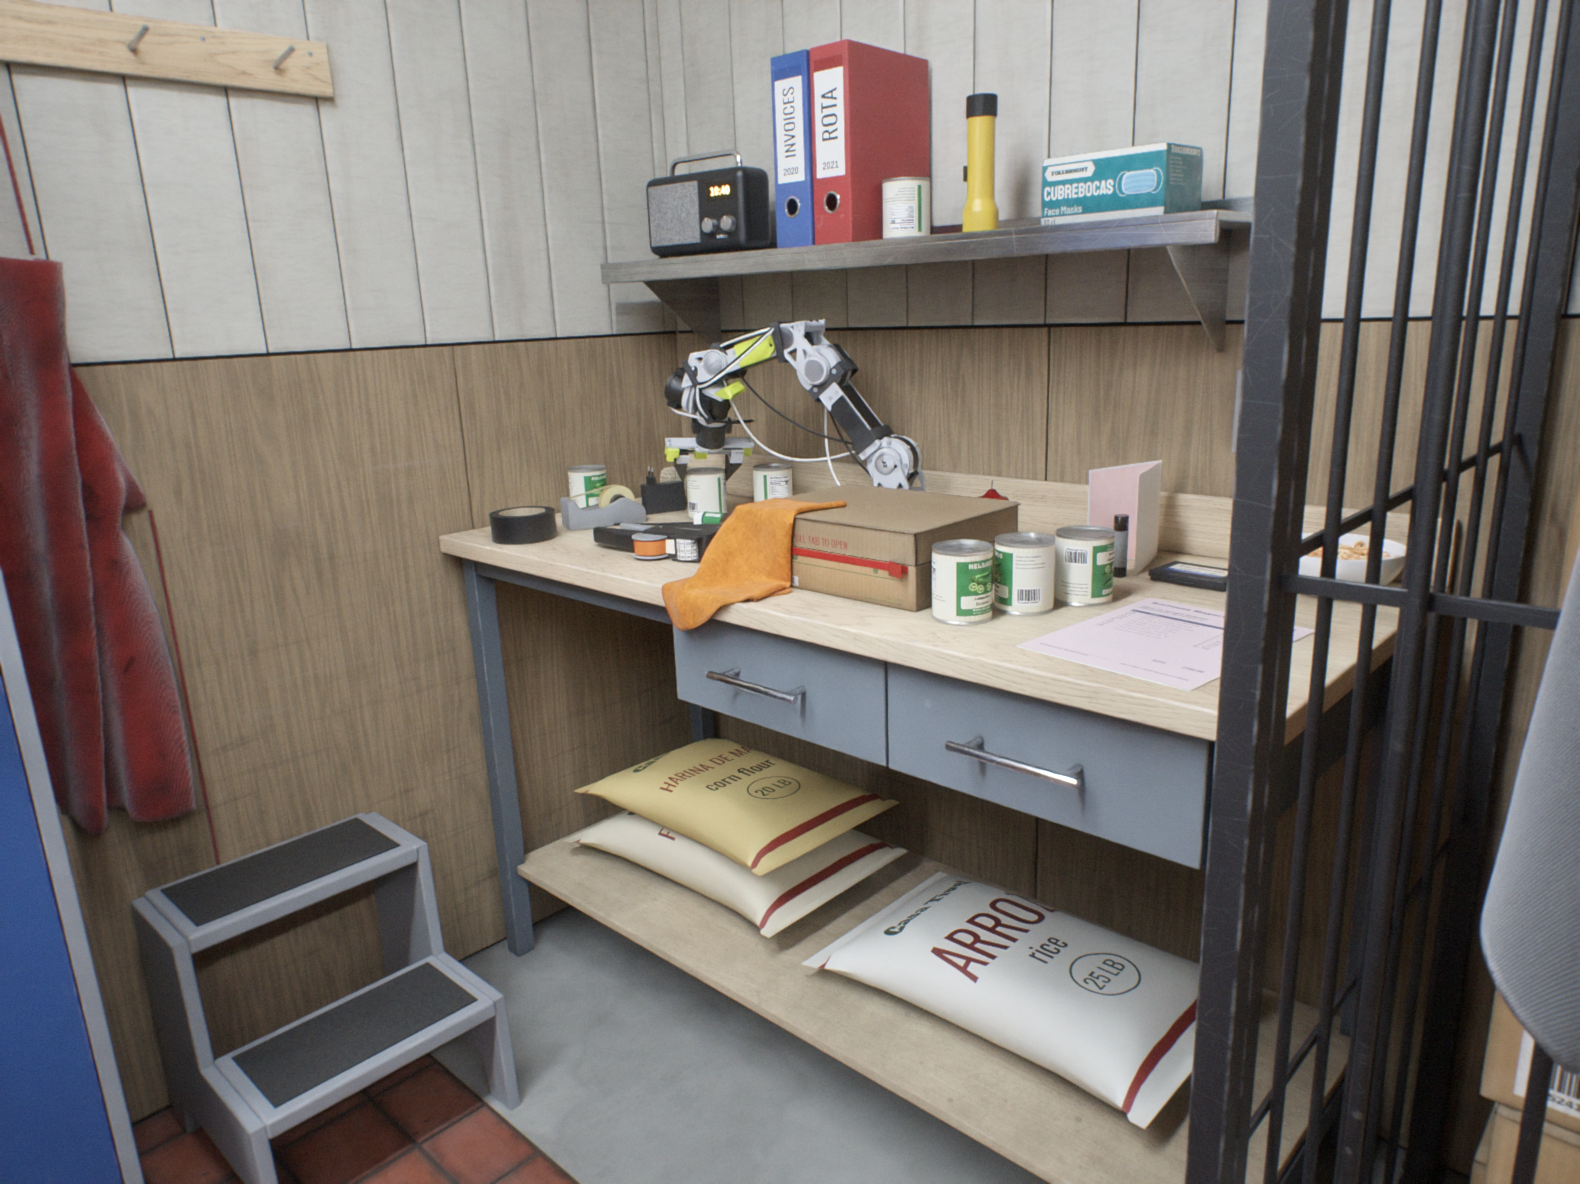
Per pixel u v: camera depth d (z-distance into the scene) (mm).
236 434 1732
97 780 1573
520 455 2120
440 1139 1724
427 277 1925
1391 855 684
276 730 1852
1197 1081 806
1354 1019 1124
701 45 2128
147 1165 1693
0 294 1383
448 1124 1757
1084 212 1473
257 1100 1523
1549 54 1239
